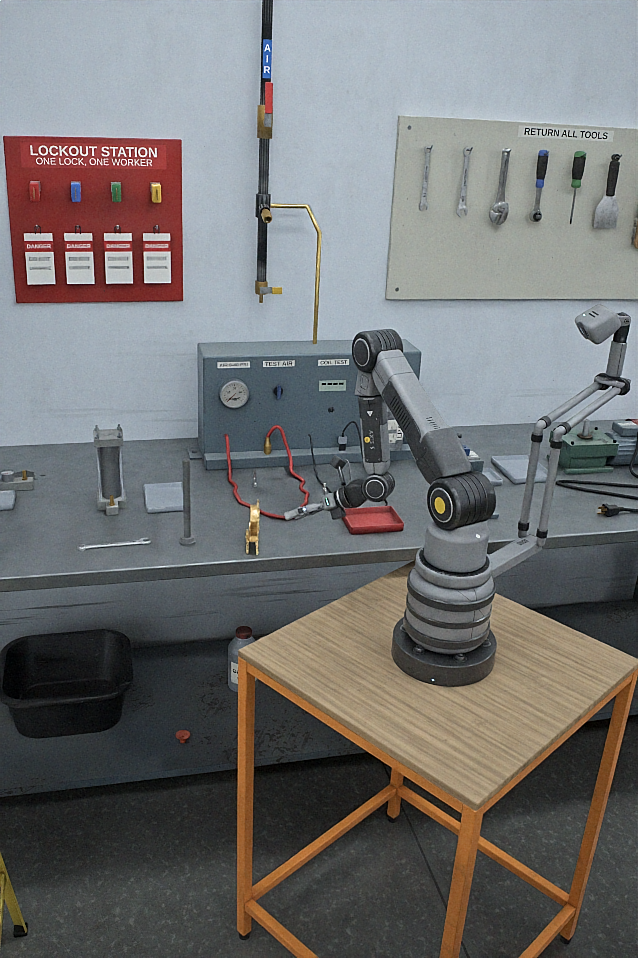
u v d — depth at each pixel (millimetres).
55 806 2430
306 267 2471
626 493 2349
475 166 2451
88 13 2094
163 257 2334
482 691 1658
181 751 2337
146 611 2790
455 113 2396
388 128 2370
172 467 2373
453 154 2424
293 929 2103
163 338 2456
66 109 2168
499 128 2424
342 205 2425
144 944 2043
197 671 2664
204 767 2294
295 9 2198
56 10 2075
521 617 1903
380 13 2248
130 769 2265
